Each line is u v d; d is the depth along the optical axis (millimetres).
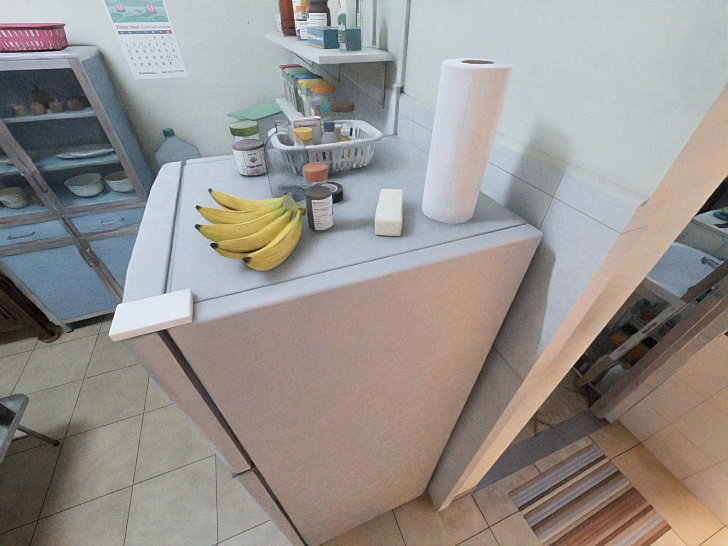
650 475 1615
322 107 1107
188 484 1581
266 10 1918
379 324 503
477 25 601
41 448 1709
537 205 557
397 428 827
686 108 354
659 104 375
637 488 1571
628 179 425
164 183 659
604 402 1779
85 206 1830
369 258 459
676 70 354
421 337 577
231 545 1402
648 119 389
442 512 1495
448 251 473
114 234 1984
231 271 436
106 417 1839
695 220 1705
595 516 1480
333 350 502
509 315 694
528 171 557
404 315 513
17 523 1460
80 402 1909
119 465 1646
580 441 1742
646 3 365
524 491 1556
